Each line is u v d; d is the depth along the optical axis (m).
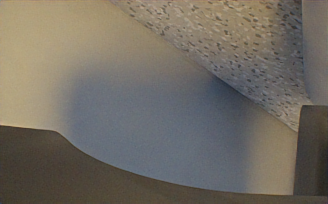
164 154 0.412
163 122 0.414
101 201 0.105
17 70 0.380
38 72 0.385
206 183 0.422
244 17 0.353
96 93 0.398
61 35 0.393
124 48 0.409
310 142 0.173
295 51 0.360
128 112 0.405
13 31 0.382
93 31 0.402
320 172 0.164
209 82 0.431
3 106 0.375
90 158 0.122
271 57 0.376
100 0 0.406
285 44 0.359
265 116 0.445
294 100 0.408
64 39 0.394
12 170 0.118
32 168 0.119
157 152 0.410
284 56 0.369
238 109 0.437
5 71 0.377
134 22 0.414
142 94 0.410
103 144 0.396
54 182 0.112
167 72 0.419
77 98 0.393
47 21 0.391
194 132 0.422
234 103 0.437
